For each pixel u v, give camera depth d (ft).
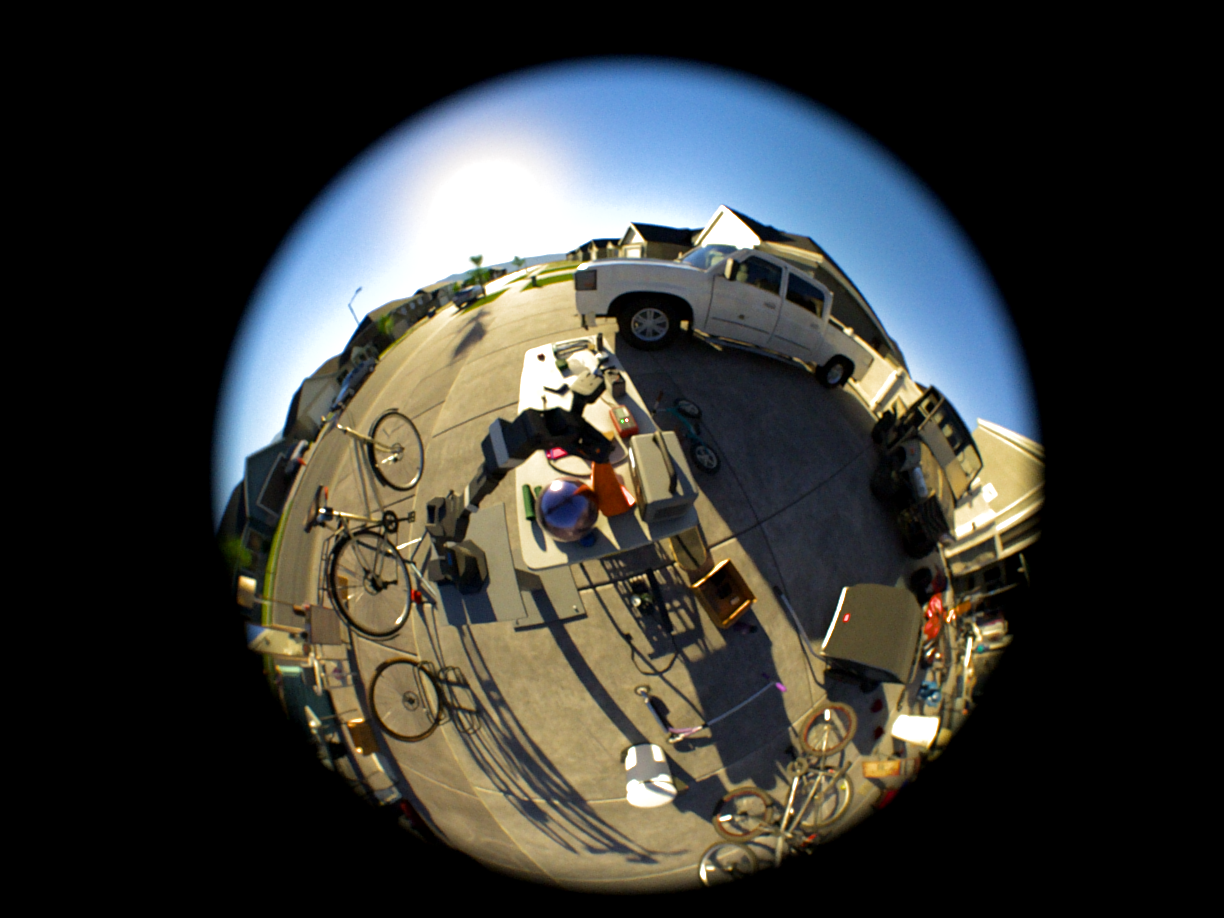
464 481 5.120
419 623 2.733
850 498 4.929
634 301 6.509
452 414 6.744
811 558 4.021
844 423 7.322
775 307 5.638
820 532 4.385
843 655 1.553
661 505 1.776
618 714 2.353
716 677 2.768
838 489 5.140
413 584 3.286
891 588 1.549
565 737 1.858
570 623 3.511
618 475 2.496
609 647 3.272
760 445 5.970
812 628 2.973
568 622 3.519
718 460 5.418
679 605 3.753
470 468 5.357
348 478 4.842
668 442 2.065
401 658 1.436
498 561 1.973
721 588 3.876
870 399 9.094
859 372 6.962
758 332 7.085
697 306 6.449
